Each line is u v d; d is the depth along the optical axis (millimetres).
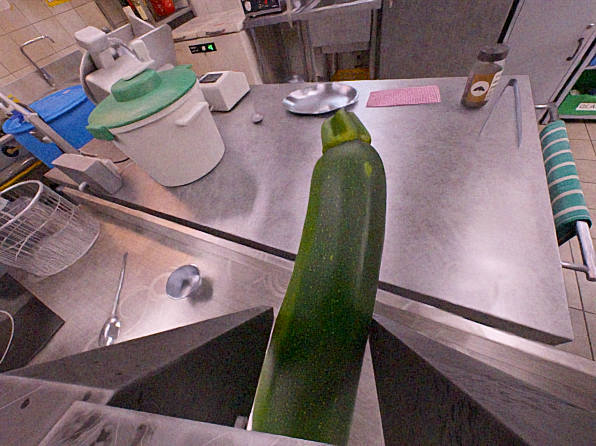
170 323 411
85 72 697
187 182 651
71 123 1269
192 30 1997
